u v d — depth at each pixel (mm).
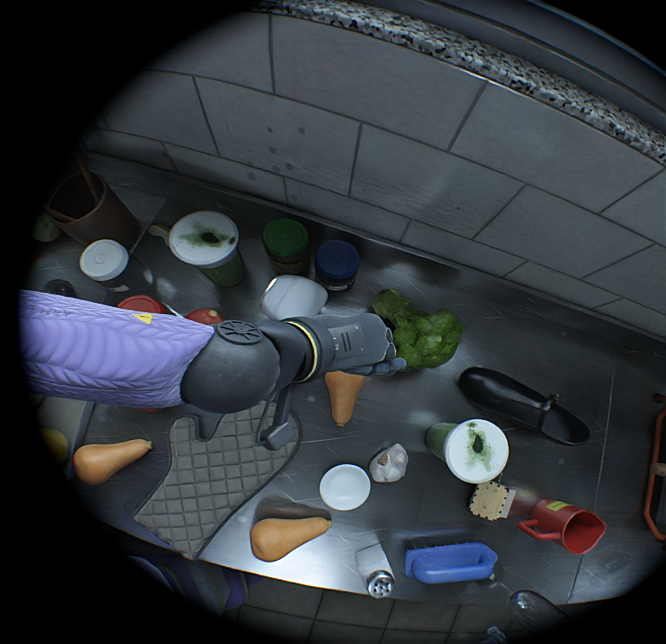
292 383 289
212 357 195
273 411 507
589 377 689
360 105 319
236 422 490
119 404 177
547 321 703
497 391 582
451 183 401
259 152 425
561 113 272
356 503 506
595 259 472
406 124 330
